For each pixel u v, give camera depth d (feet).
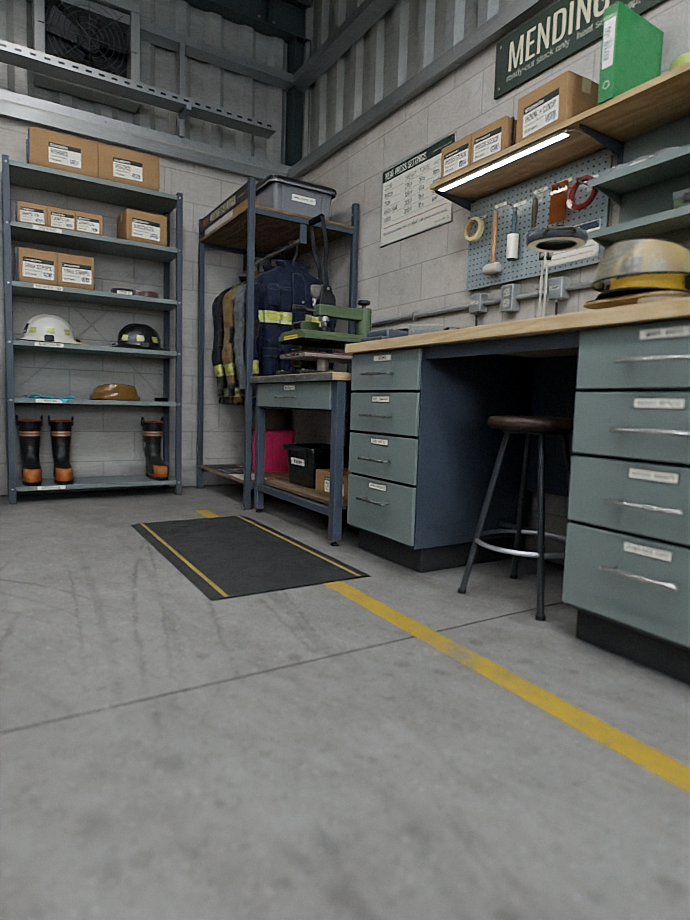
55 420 12.270
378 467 7.744
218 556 7.756
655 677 4.639
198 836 2.800
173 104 12.692
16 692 4.097
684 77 5.638
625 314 4.601
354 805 3.050
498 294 8.796
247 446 11.162
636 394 4.633
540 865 2.687
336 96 13.581
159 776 3.235
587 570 5.050
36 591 6.213
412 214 10.492
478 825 2.932
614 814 3.043
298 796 3.106
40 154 10.917
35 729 3.652
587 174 7.365
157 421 13.304
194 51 13.372
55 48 12.123
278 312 11.599
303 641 5.127
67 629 5.229
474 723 3.879
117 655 4.734
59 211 11.197
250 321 10.960
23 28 11.843
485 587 6.836
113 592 6.257
